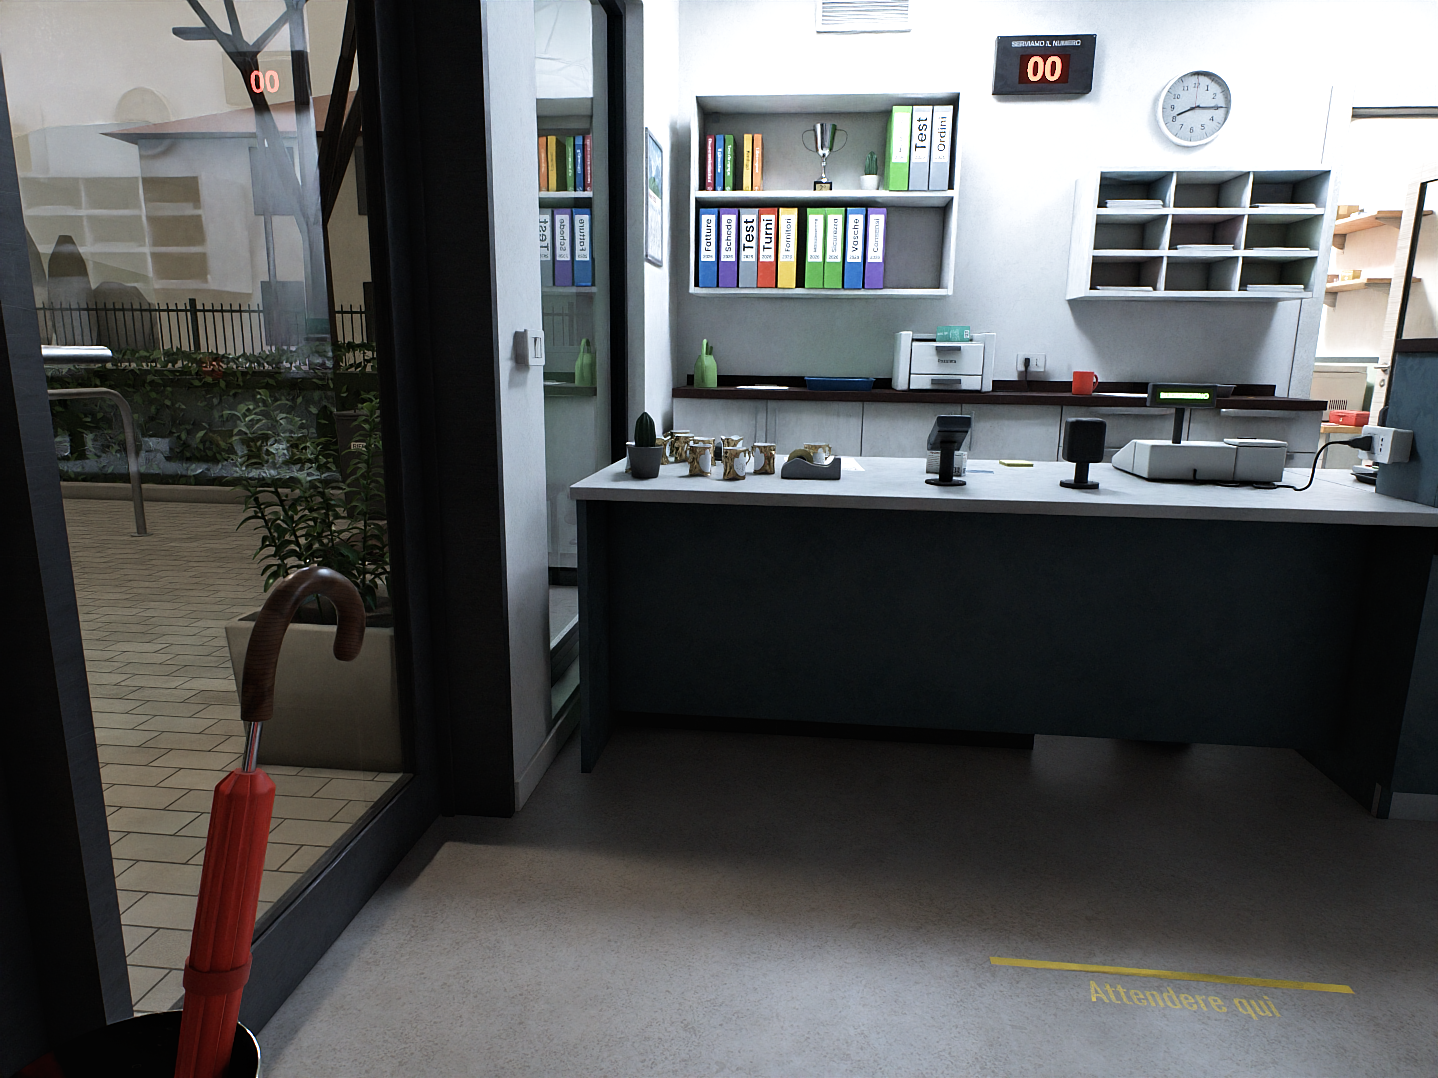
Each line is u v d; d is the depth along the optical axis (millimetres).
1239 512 1915
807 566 2325
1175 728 2310
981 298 4004
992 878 1839
